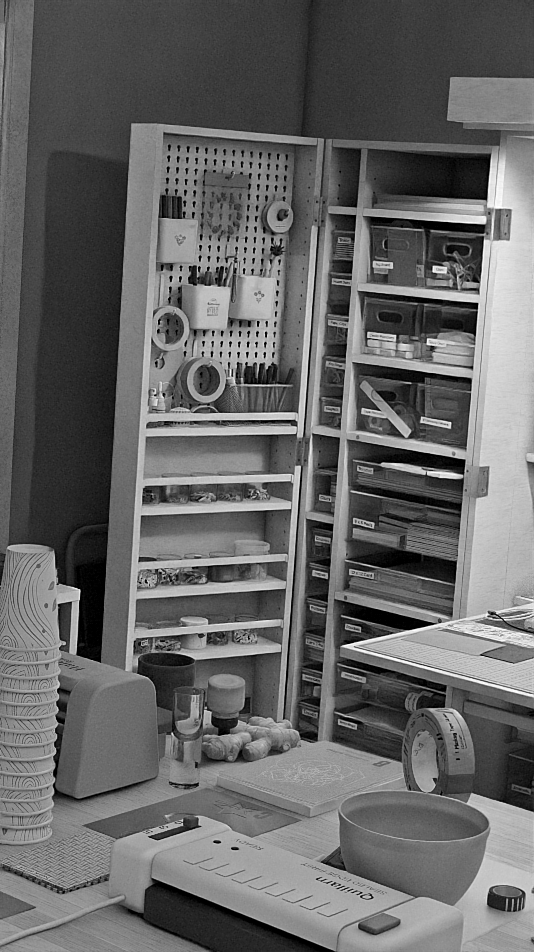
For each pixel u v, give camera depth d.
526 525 4.318
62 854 2.050
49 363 4.539
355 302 4.329
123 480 4.269
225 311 4.304
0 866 2.017
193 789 2.324
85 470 4.686
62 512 4.647
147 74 4.647
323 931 1.739
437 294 4.175
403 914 1.761
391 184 4.365
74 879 1.979
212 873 1.842
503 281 4.095
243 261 4.393
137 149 4.176
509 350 4.154
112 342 4.692
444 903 1.909
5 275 4.375
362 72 4.977
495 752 4.362
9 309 4.396
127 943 1.836
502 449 4.192
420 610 4.285
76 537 4.665
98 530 4.723
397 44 4.895
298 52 5.070
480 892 2.039
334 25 5.028
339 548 4.420
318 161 4.351
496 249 4.061
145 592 4.282
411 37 4.864
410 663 3.620
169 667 2.533
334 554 4.422
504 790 4.418
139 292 4.185
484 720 4.304
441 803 2.017
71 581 4.656
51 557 2.067
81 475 4.678
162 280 4.276
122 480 4.273
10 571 2.057
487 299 4.086
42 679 2.069
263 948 1.780
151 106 4.674
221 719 2.461
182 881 1.857
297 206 4.418
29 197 4.411
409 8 4.862
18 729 2.068
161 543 4.417
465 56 4.758
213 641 4.462
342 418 4.378
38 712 2.072
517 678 3.547
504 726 4.375
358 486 4.441
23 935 1.830
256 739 2.485
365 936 1.706
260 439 4.525
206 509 4.338
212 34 4.803
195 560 4.346
